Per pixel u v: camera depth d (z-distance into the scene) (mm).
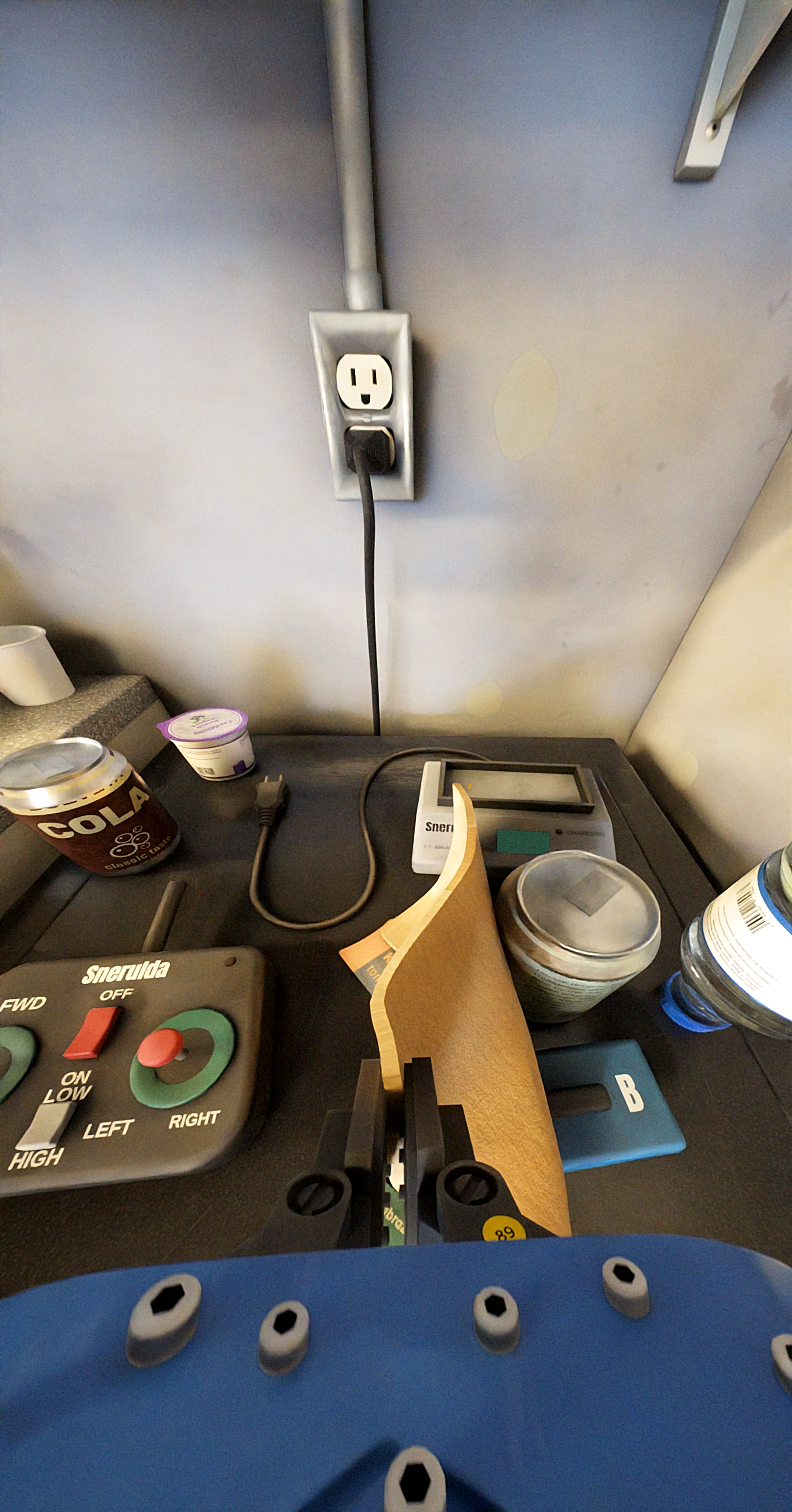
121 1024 198
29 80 206
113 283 255
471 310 263
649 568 383
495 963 154
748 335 271
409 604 410
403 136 217
